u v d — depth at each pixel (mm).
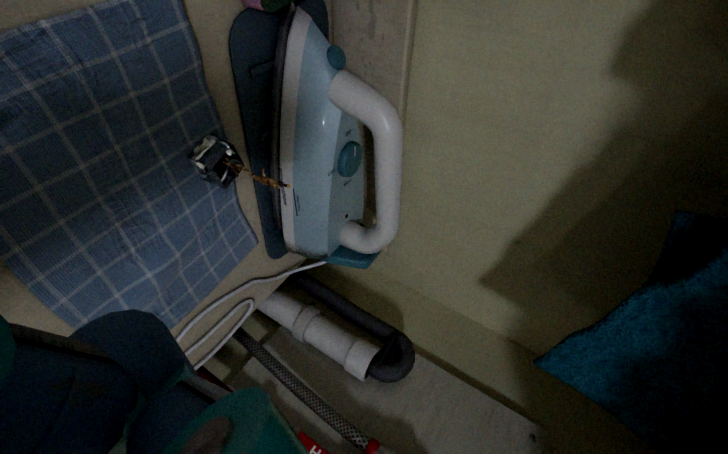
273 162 408
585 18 309
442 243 541
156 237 330
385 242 435
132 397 54
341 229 468
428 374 515
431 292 617
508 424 469
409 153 486
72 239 269
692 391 291
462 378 527
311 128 374
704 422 298
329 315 582
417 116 449
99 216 280
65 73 229
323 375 511
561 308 486
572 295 465
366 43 413
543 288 484
